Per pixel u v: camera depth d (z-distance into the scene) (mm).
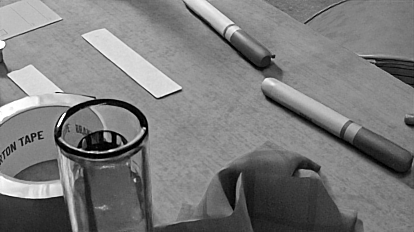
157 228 389
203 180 482
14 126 463
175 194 470
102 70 589
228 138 518
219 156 502
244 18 661
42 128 477
